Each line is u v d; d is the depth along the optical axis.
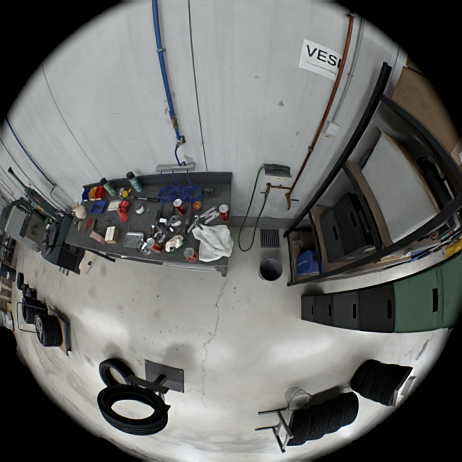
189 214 0.979
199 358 1.218
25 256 1.449
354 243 0.717
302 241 1.604
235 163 1.030
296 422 0.424
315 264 1.258
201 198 1.088
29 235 1.059
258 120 0.707
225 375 1.112
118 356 1.080
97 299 1.433
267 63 0.388
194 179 1.145
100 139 0.712
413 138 0.346
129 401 0.681
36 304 0.800
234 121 0.725
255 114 0.673
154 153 0.928
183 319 1.440
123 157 0.919
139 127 0.711
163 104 0.598
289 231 1.802
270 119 0.691
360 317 0.588
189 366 1.156
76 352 0.876
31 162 0.515
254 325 1.417
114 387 0.458
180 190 1.139
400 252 0.412
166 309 1.484
